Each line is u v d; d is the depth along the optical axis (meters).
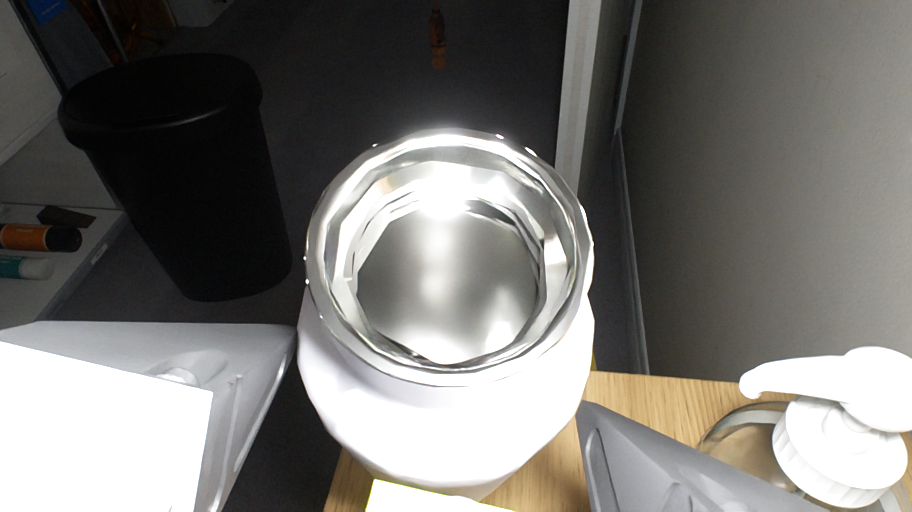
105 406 0.066
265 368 0.106
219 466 0.093
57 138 1.357
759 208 0.663
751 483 0.107
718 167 0.822
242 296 1.532
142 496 0.057
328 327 0.092
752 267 0.673
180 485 0.070
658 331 1.131
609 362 1.354
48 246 1.351
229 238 1.383
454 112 2.161
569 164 1.015
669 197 1.109
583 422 0.140
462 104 2.200
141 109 1.165
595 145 1.333
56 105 1.257
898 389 0.162
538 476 0.343
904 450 0.183
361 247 0.112
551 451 0.354
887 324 0.415
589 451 0.134
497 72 2.368
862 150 0.461
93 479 0.057
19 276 1.298
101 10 1.417
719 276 0.788
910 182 0.399
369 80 2.358
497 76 2.345
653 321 1.181
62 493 0.055
